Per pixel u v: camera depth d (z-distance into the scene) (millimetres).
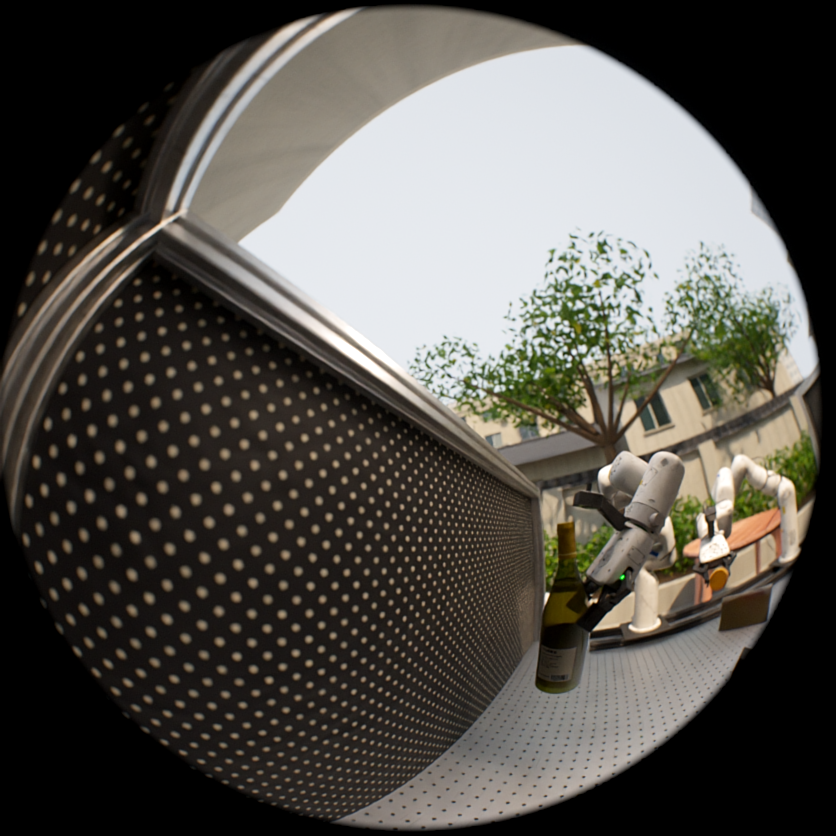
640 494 264
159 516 96
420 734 153
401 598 243
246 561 136
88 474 57
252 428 175
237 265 147
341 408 262
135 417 96
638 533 225
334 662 148
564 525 302
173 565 91
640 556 206
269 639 119
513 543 621
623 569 210
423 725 166
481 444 482
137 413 98
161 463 107
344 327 240
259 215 985
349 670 153
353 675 153
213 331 158
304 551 178
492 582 449
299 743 67
